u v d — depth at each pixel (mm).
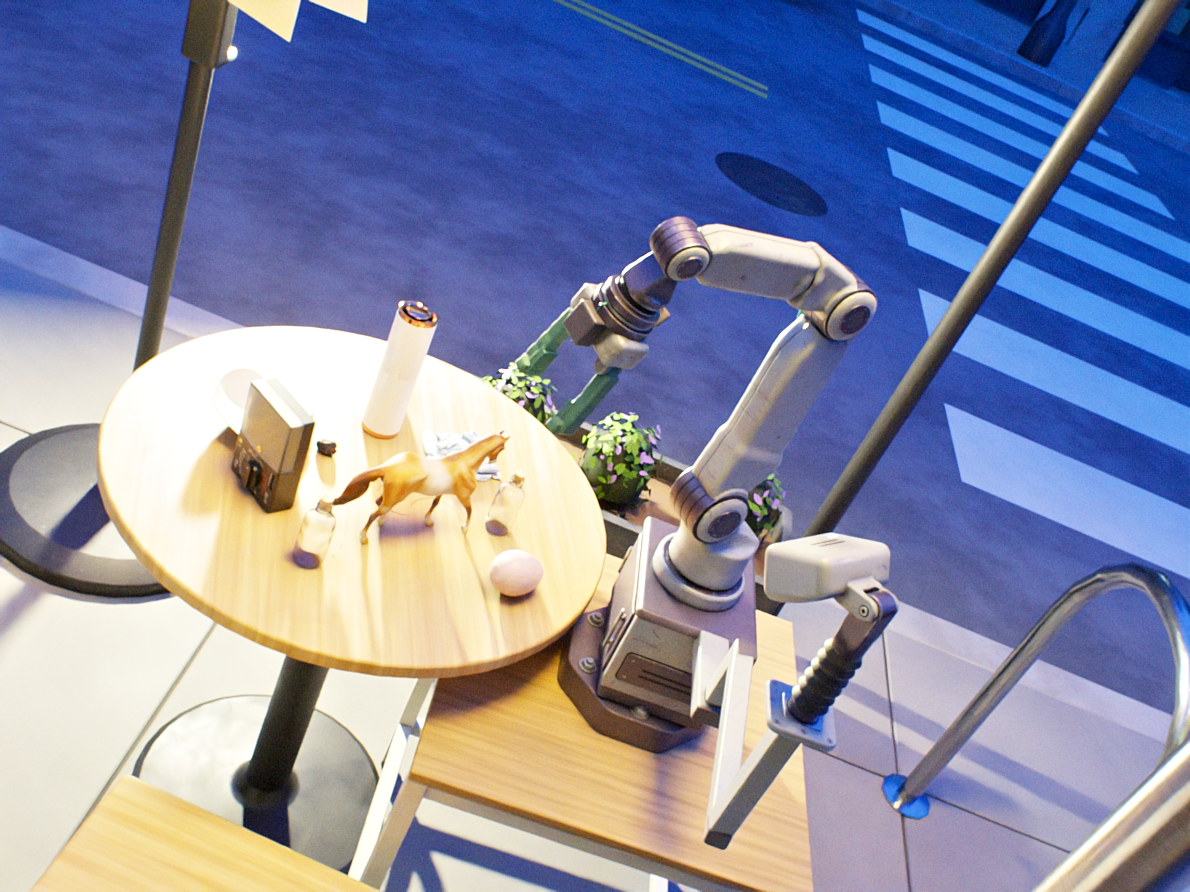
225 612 1299
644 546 1527
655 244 1095
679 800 1488
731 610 1482
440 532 1547
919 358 2372
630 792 1467
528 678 1554
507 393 2284
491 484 1674
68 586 2167
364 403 1710
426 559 1494
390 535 1504
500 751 1438
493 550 1559
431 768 1378
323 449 1573
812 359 1269
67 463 2337
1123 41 2009
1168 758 775
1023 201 2169
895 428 2448
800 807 1562
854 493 2551
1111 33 14986
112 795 1383
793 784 1591
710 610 1460
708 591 1452
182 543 1355
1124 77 2023
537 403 2274
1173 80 15403
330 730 2118
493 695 1506
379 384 1613
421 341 1568
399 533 1514
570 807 1412
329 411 1662
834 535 985
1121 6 14841
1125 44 2004
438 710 1451
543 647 1475
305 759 2041
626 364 1150
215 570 1341
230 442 1527
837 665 938
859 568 929
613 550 2322
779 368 1279
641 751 1530
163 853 1351
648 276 1109
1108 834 797
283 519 1451
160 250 2023
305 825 1941
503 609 1476
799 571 919
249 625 1298
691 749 1568
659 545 1497
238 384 1594
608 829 1408
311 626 1330
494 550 1560
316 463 1560
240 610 1309
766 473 1373
